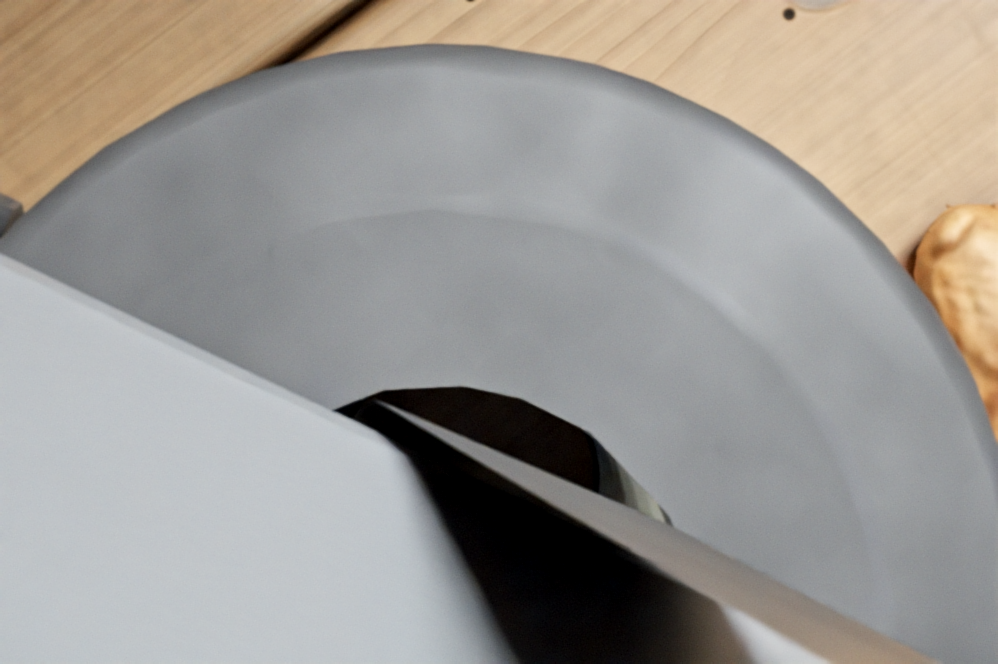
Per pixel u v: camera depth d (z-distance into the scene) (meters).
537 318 0.108
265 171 0.109
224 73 0.232
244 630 0.057
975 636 0.109
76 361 0.072
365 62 0.110
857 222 0.111
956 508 0.109
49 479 0.061
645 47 0.232
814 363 0.109
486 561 0.072
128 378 0.073
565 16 0.232
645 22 0.232
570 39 0.232
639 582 0.078
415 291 0.108
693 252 0.108
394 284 0.108
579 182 0.109
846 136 0.232
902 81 0.232
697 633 0.075
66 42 0.232
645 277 0.108
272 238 0.108
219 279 0.108
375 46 0.232
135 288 0.108
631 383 0.108
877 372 0.109
